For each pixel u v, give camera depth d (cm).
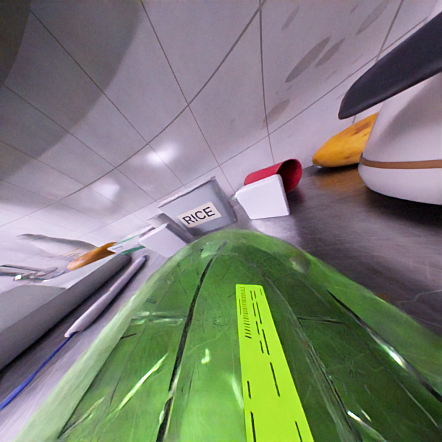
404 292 6.8
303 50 21.3
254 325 7.2
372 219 10.4
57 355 14.7
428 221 9.2
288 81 22.5
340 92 23.5
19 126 28.5
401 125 8.3
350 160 19.0
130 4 20.4
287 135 26.1
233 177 31.8
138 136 27.1
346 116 6.6
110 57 22.3
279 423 5.6
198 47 21.1
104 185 34.9
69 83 24.3
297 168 21.1
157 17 20.5
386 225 9.7
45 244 39.1
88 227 46.6
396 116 8.5
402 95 8.4
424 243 8.2
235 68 21.8
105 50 22.1
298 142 26.9
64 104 25.7
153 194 36.1
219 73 22.0
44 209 41.4
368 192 13.3
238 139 26.5
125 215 42.2
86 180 34.3
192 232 23.3
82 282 22.5
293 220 14.0
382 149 9.3
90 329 15.2
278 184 12.5
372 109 25.0
